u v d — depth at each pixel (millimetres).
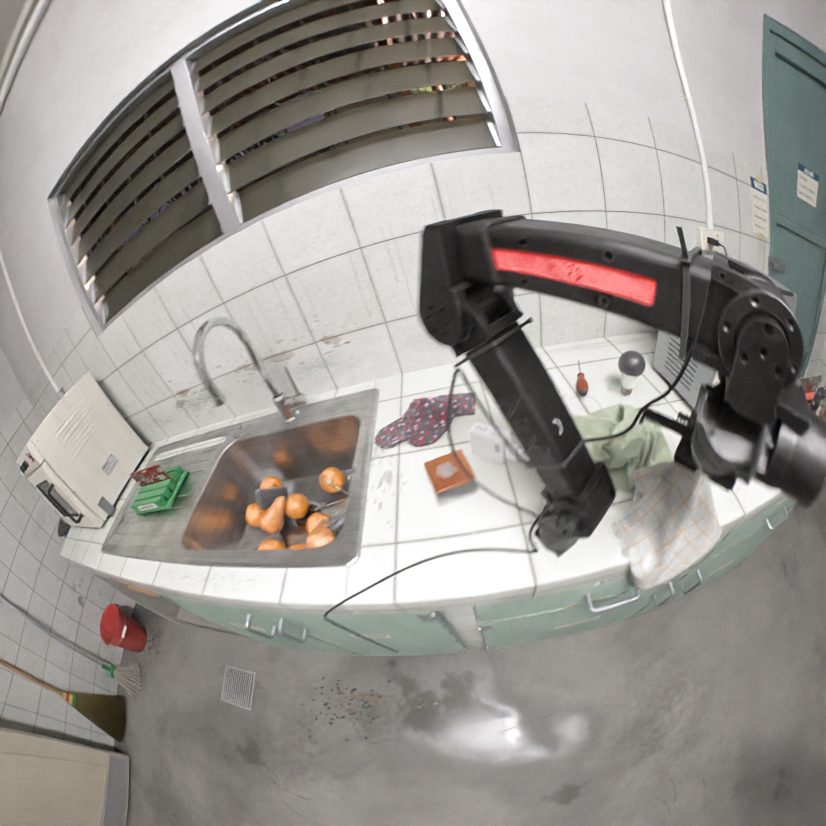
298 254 613
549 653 871
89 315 631
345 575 448
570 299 174
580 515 295
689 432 216
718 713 347
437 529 471
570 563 370
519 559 398
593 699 684
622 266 131
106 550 616
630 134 341
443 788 566
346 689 934
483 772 592
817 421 64
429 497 521
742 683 367
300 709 881
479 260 209
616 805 269
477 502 488
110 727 520
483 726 735
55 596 745
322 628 597
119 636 965
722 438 129
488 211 220
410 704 854
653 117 271
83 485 646
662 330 135
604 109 310
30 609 494
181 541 583
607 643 819
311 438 817
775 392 79
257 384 865
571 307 697
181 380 839
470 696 833
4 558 431
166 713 803
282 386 873
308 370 838
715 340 110
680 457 230
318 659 1046
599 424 515
